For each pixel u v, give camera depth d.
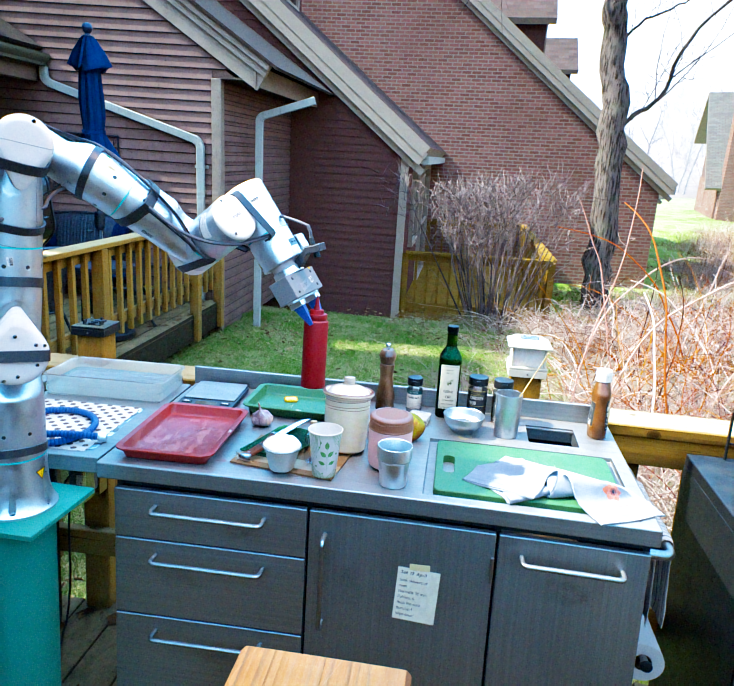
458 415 1.998
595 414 1.941
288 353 7.162
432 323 8.417
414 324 8.785
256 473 1.637
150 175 7.589
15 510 1.517
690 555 1.939
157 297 6.208
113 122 7.511
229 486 1.621
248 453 1.680
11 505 1.514
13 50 6.891
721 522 1.750
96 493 2.429
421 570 1.606
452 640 1.638
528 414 2.094
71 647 2.394
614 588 1.545
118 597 1.752
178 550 1.695
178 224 1.523
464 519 1.551
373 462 1.677
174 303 6.566
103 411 1.965
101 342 2.345
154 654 1.776
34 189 1.346
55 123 7.619
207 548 1.681
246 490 1.617
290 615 1.690
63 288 5.480
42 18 7.369
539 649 1.609
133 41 7.279
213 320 7.653
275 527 1.640
